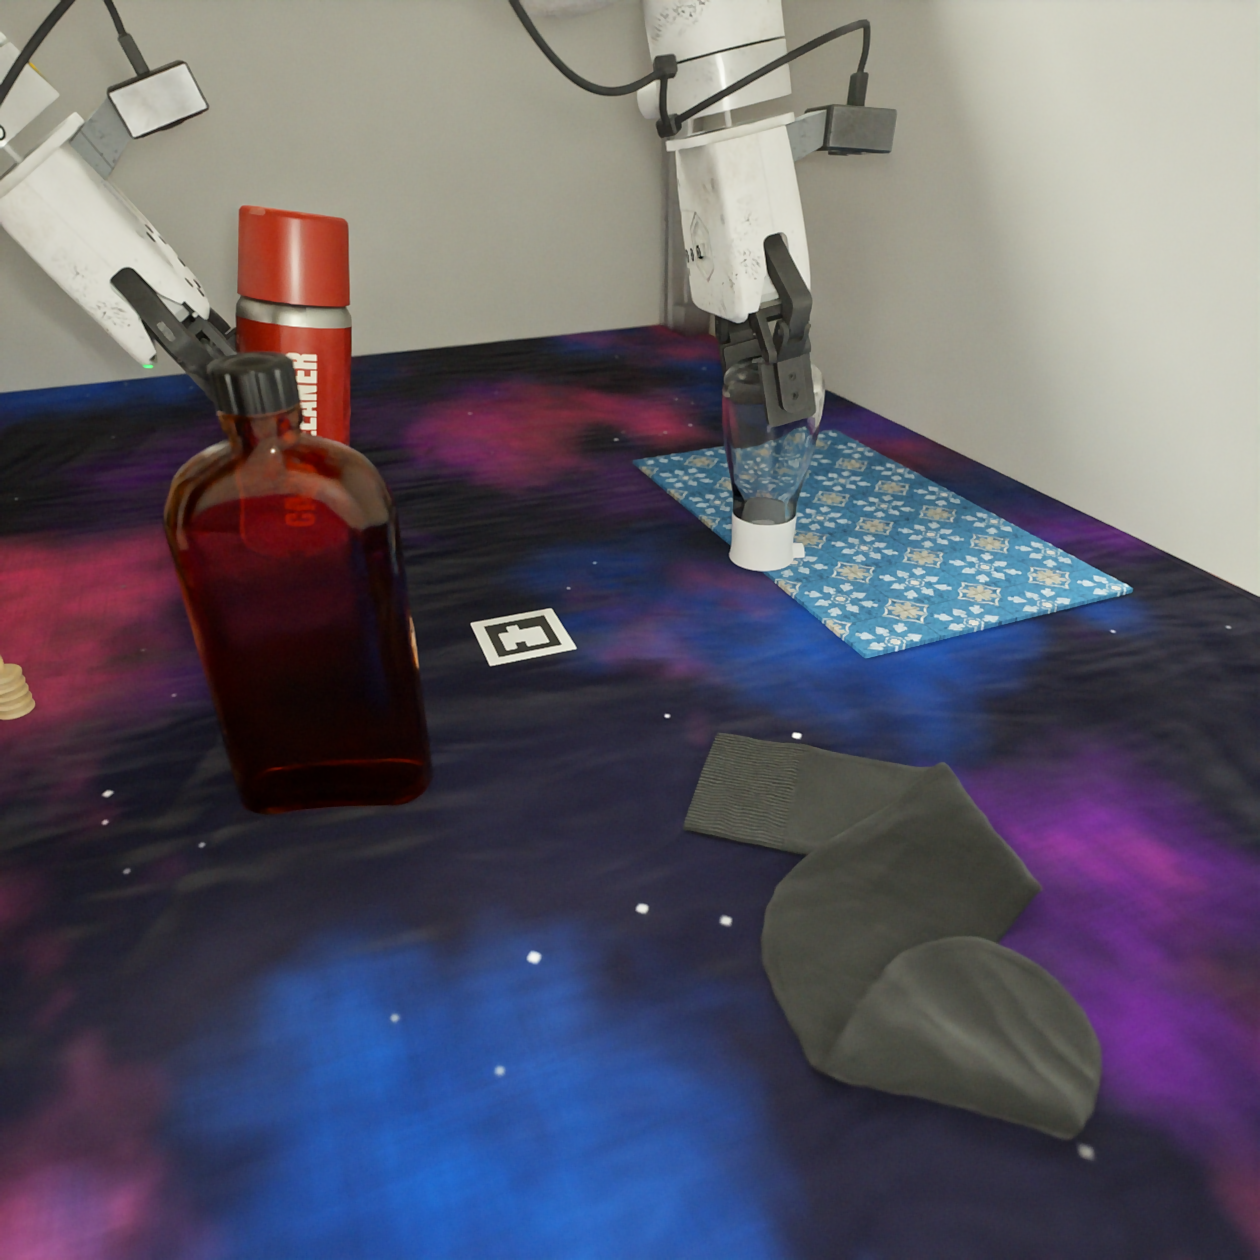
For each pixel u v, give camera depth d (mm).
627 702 537
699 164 541
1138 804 459
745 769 481
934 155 834
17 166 452
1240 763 486
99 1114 326
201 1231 293
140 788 476
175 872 425
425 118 1109
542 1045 348
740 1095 330
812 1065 333
